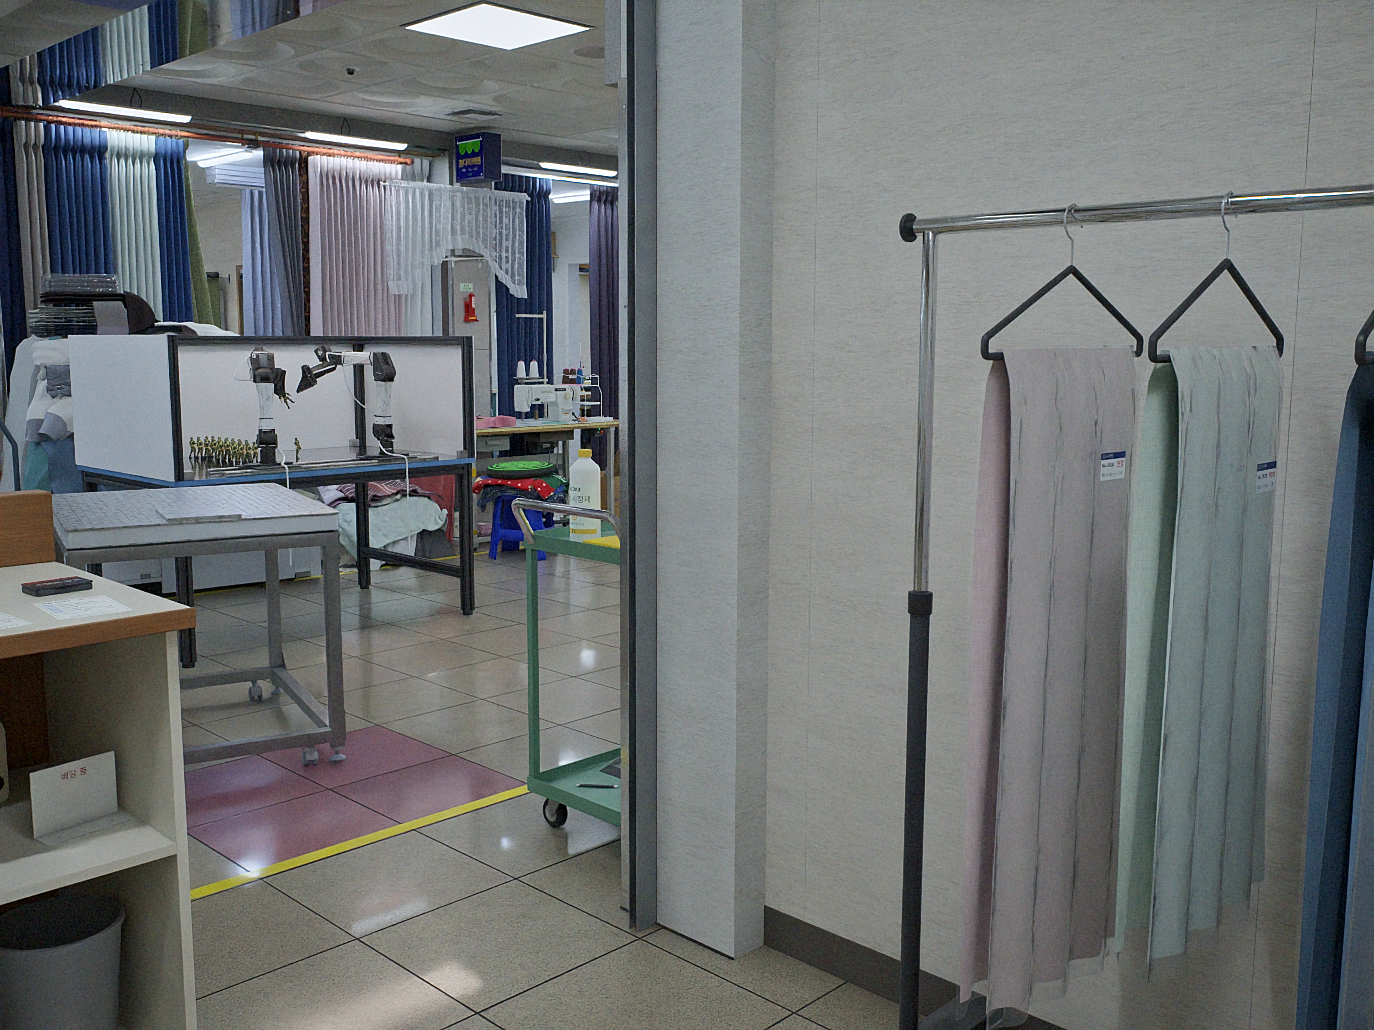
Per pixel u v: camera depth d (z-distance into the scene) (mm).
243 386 6127
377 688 4770
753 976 2619
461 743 4124
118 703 2114
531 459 8787
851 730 2535
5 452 6333
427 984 2583
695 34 2523
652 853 2822
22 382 6285
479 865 3168
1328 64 1812
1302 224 1857
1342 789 1559
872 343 2413
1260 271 1903
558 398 8431
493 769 3875
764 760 2699
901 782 2460
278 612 4616
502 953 2715
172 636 1961
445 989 2564
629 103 2597
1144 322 2036
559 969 2646
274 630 4617
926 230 1962
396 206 8062
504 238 8508
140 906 2128
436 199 8409
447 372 6049
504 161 8742
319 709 4110
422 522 7439
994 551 1776
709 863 2714
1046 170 2130
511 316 8794
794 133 2497
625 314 2737
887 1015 2470
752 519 2597
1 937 2082
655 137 2624
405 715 4429
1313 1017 1588
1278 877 1967
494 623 5865
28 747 2350
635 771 2794
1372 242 1793
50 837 2010
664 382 2675
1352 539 1515
